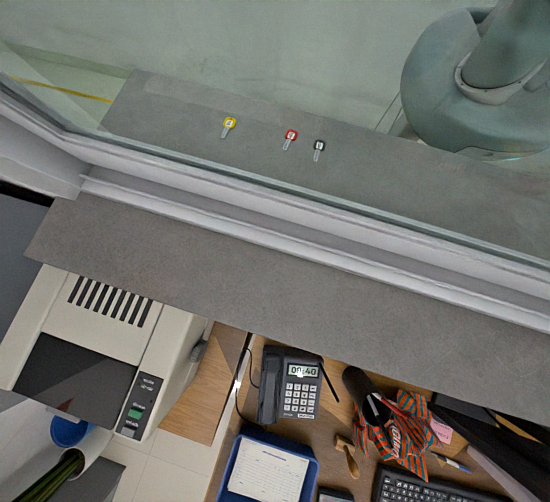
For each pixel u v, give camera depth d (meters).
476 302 0.183
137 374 0.260
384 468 0.366
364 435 0.350
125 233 0.216
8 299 0.312
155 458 0.998
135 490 0.969
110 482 0.904
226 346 0.424
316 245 0.186
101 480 0.901
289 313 0.199
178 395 0.326
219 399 0.403
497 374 0.188
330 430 0.392
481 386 0.186
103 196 0.218
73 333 0.269
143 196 0.203
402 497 0.354
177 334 0.270
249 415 0.397
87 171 0.207
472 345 0.194
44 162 0.170
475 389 0.186
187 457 1.000
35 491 0.686
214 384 0.408
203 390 0.406
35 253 0.210
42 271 0.287
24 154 0.156
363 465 0.380
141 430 0.245
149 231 0.216
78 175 0.199
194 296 0.202
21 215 0.298
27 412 0.705
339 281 0.207
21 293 0.327
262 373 0.381
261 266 0.209
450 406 0.388
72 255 0.210
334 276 0.208
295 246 0.193
